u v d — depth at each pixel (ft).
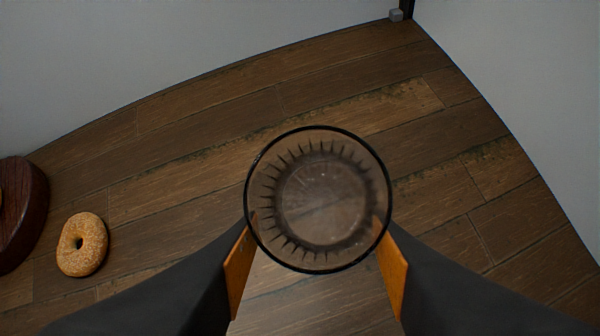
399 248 0.331
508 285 0.917
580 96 0.789
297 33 1.578
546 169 1.047
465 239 1.022
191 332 0.212
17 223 1.121
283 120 1.372
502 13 0.985
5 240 1.084
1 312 1.071
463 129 1.238
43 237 1.237
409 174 1.173
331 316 0.965
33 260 1.183
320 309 0.980
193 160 1.330
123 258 1.145
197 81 1.574
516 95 1.092
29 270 1.160
